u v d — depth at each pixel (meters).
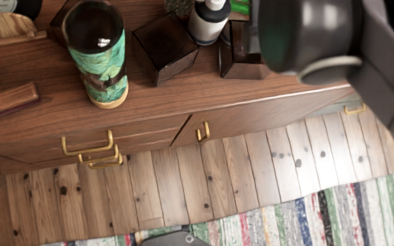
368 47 0.162
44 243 1.153
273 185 1.326
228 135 1.123
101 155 0.991
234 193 1.297
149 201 1.245
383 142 1.445
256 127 1.065
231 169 1.316
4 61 0.547
